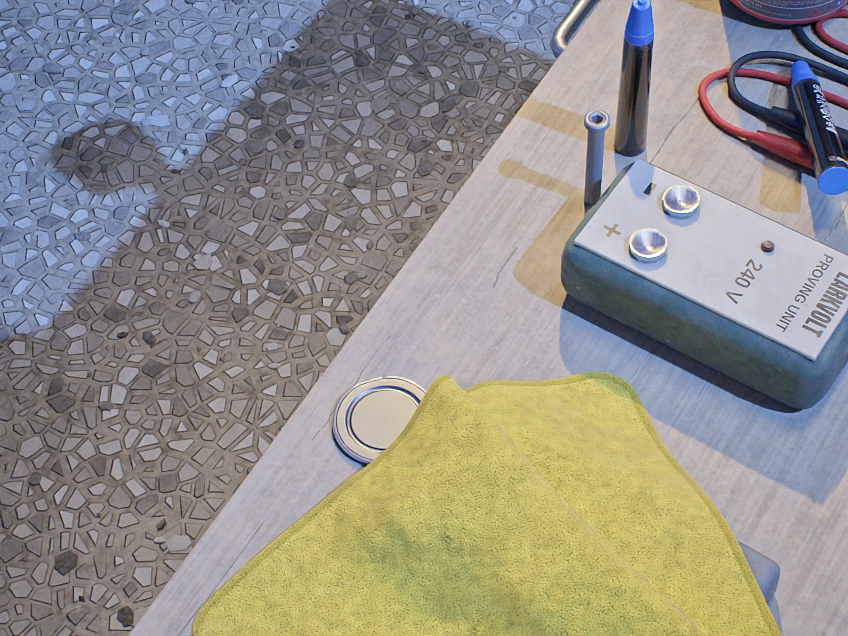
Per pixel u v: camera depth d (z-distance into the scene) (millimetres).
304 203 1975
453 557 798
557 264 913
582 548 782
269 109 2052
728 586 784
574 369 878
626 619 767
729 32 998
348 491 835
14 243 1957
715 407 863
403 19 2124
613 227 873
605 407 862
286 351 1867
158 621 809
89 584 1725
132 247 1949
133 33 2125
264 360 1862
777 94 971
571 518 791
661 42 995
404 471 827
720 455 848
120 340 1881
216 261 1935
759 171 942
